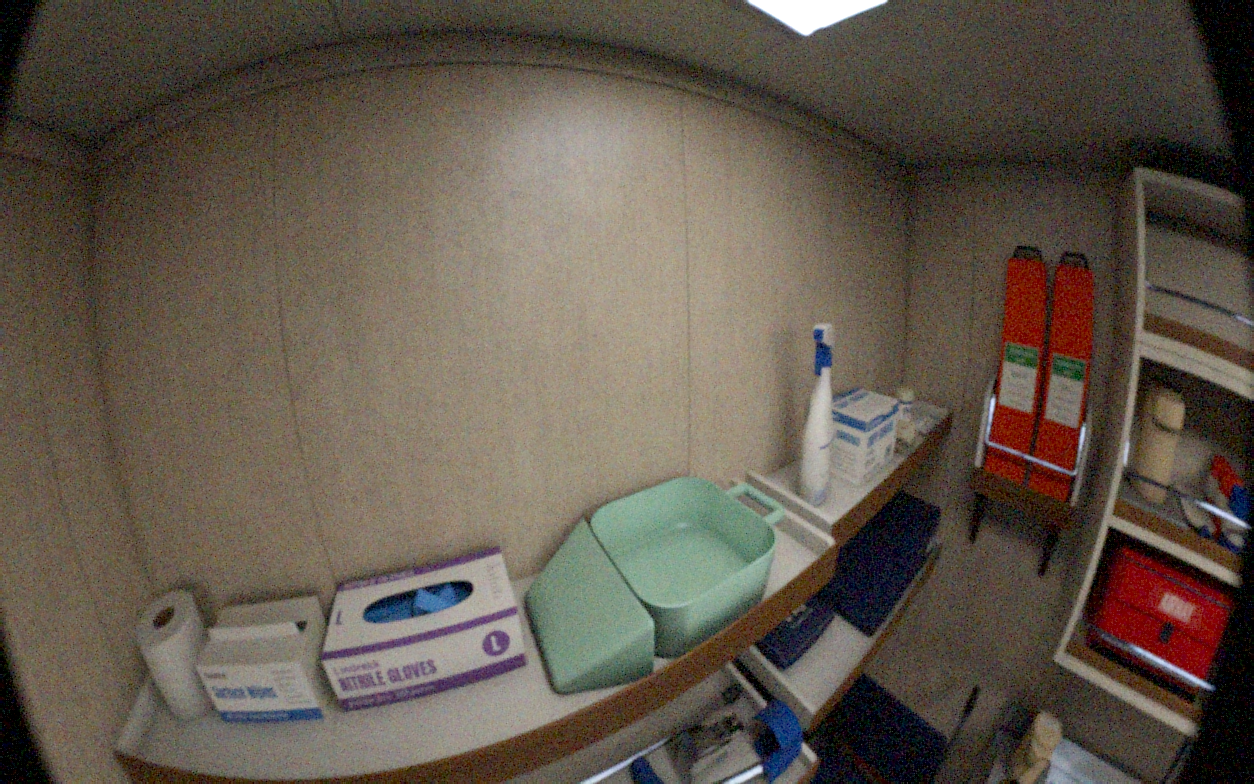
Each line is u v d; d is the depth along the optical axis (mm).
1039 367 560
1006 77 312
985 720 673
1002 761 500
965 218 783
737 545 548
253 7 195
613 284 544
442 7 334
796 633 729
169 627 202
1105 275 386
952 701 816
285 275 345
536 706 353
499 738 315
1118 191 303
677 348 611
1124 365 284
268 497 360
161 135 213
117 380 214
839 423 708
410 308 426
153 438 258
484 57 409
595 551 485
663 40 468
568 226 502
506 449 507
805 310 752
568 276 513
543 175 476
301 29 267
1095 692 299
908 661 1018
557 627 420
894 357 1013
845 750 1259
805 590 471
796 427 792
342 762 250
